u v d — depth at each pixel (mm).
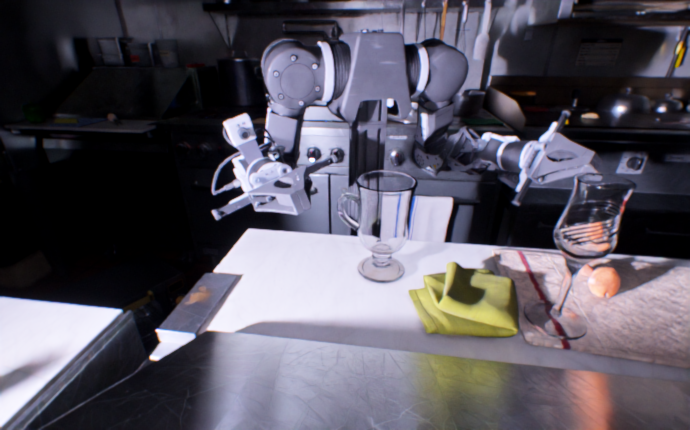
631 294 452
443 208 1498
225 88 1918
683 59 1945
